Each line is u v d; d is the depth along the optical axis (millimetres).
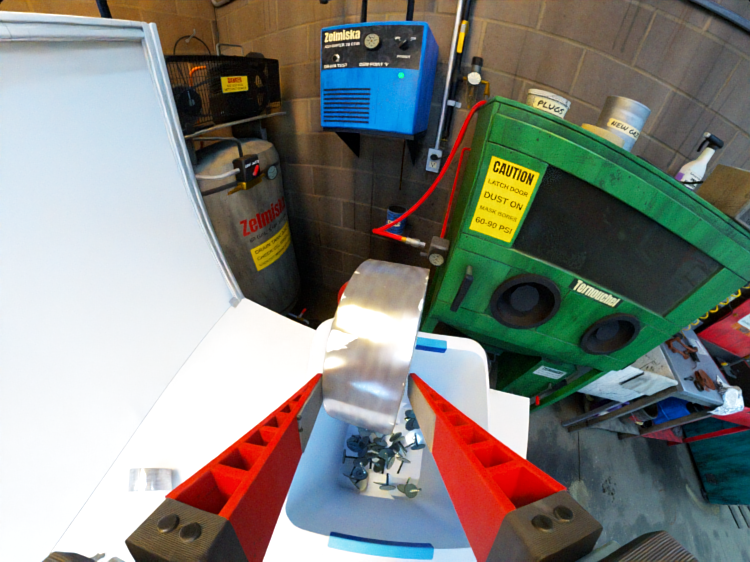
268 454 52
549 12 321
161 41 448
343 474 407
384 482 389
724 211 154
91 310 262
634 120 245
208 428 447
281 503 50
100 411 276
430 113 788
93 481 224
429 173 996
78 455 205
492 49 498
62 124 127
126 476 280
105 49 125
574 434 1067
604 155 242
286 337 692
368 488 377
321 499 263
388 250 1428
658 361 597
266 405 530
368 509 266
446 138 845
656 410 735
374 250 1470
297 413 85
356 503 291
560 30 347
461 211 554
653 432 748
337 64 529
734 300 452
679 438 724
